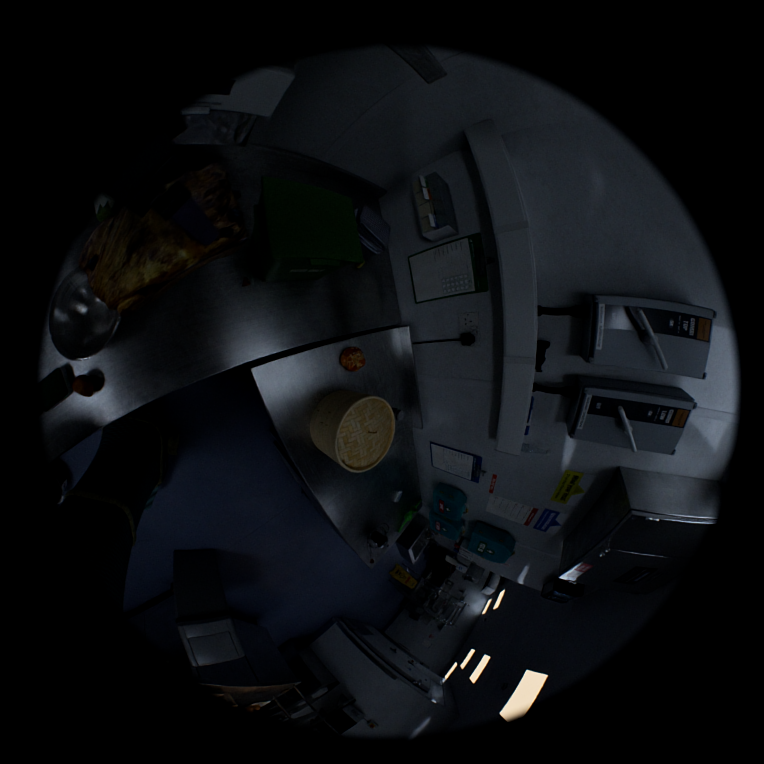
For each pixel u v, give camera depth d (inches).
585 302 14.03
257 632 28.85
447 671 68.33
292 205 9.97
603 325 11.86
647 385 10.88
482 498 38.68
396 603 148.97
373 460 23.38
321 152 12.45
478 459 35.01
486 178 12.55
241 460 42.15
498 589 134.90
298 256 11.68
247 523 42.43
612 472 16.90
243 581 37.78
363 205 23.13
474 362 28.49
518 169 11.34
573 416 17.90
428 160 16.28
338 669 37.89
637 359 10.01
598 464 18.60
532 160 9.50
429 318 30.64
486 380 28.26
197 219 2.71
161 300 8.78
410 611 147.86
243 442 42.58
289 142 9.34
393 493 41.14
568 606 24.81
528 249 14.35
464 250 21.54
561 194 10.14
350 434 19.42
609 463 17.18
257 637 26.32
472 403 31.69
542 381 22.14
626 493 12.09
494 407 29.02
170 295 9.32
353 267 24.36
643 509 8.74
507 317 19.39
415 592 115.40
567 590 22.74
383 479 37.33
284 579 50.62
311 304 20.68
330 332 23.40
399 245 27.75
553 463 24.37
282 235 10.26
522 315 18.10
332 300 22.81
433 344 32.31
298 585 55.45
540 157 8.62
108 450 10.19
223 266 12.38
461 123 8.68
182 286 9.97
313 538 62.07
